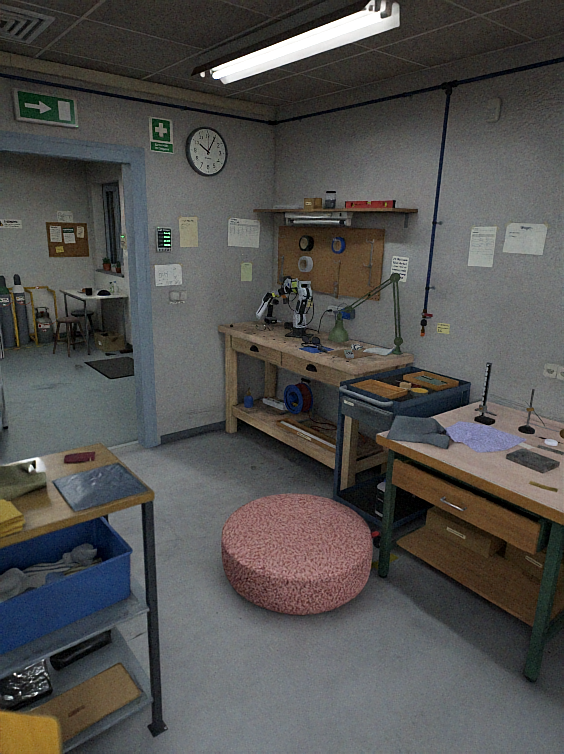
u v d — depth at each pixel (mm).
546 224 2566
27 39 2611
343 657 2112
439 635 2240
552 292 2593
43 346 7079
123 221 6592
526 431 2439
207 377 4195
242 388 4441
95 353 6784
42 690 1760
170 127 3534
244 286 4207
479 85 2726
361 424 3789
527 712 1902
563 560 2244
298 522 2594
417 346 3288
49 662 1885
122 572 1646
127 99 3279
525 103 2561
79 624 1576
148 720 1830
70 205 7311
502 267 2774
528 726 1849
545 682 2029
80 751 1721
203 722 1827
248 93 3587
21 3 2215
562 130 2450
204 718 1841
